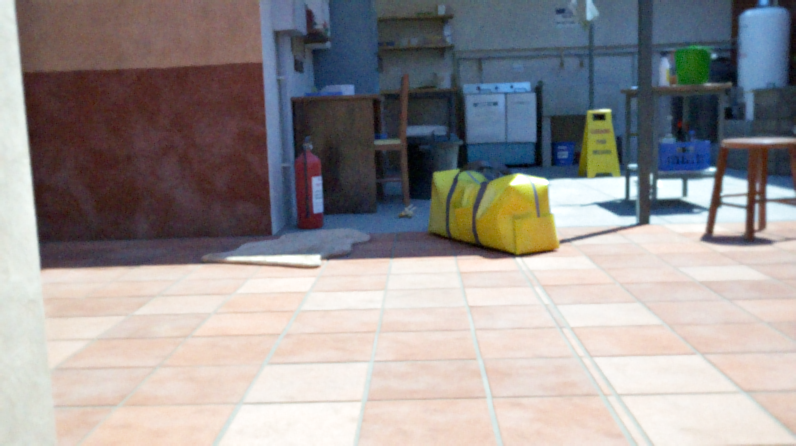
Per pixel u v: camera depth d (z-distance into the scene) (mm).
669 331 2236
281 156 4637
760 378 1833
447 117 9046
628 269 3098
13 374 1369
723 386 1789
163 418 1713
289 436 1594
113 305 2787
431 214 4078
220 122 4237
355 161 5076
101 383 1957
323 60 6124
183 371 2028
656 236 3851
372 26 6200
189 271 3366
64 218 4336
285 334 2351
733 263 3144
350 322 2452
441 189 3926
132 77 4217
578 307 2540
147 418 1716
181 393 1867
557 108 8441
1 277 1340
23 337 1407
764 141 3577
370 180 5090
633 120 8989
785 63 7233
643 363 1967
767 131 6833
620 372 1906
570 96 8419
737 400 1705
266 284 3051
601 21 8846
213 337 2335
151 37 4186
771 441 1492
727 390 1763
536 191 3470
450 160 5799
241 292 2925
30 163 4299
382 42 8737
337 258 3553
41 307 1476
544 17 8859
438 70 8975
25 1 4179
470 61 8950
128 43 4194
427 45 8676
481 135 8568
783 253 3315
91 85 4230
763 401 1695
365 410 1721
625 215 4621
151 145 4266
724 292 2671
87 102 4243
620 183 6528
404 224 4560
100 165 4289
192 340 2310
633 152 8541
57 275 3379
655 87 4691
